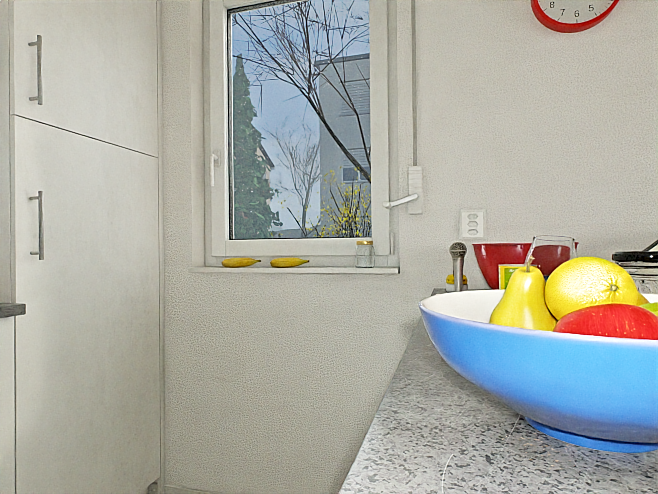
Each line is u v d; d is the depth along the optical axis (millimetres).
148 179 1700
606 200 1325
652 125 1292
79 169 1386
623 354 219
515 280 370
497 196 1415
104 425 1472
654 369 216
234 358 1689
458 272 1286
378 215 1599
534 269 371
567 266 326
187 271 1752
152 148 1725
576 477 262
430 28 1479
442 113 1466
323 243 1660
